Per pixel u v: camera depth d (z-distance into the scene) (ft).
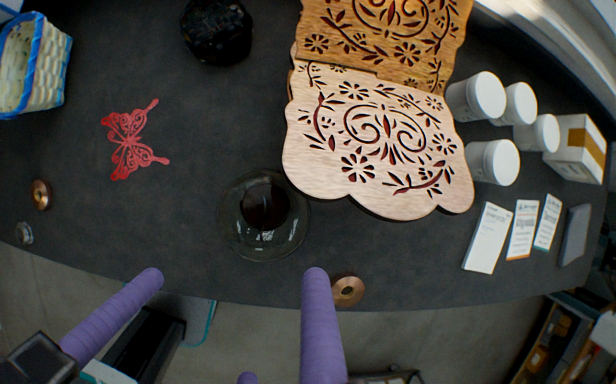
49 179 1.183
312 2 0.750
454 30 0.768
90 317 0.299
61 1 0.953
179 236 1.295
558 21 0.664
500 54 1.192
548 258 1.521
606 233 2.111
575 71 0.947
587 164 0.966
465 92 1.051
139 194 1.242
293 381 5.064
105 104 1.140
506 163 1.039
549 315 4.789
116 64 1.102
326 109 0.824
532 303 5.326
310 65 0.909
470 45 1.179
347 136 0.789
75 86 1.098
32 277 4.291
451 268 1.431
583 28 0.664
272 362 4.916
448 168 0.795
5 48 0.713
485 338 5.340
